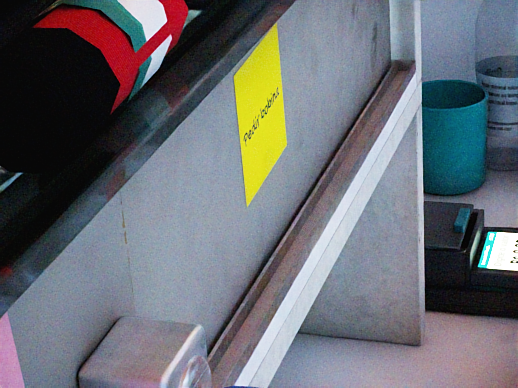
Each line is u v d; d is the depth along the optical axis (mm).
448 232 1054
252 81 620
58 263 410
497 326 1029
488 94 1230
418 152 940
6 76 387
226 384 562
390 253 982
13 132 398
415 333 1006
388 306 1003
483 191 1250
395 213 965
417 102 923
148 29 447
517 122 1261
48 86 387
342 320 1021
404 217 965
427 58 1363
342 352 1009
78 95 392
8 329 381
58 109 388
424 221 1074
